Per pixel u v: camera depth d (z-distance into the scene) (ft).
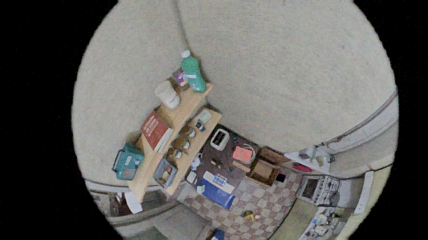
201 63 1.760
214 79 2.030
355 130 1.329
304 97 1.203
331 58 0.537
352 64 0.354
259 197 4.880
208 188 3.355
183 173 2.059
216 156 4.066
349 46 0.253
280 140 2.796
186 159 2.249
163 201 4.215
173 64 1.427
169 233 1.219
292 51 0.803
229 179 3.581
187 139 2.518
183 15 0.810
